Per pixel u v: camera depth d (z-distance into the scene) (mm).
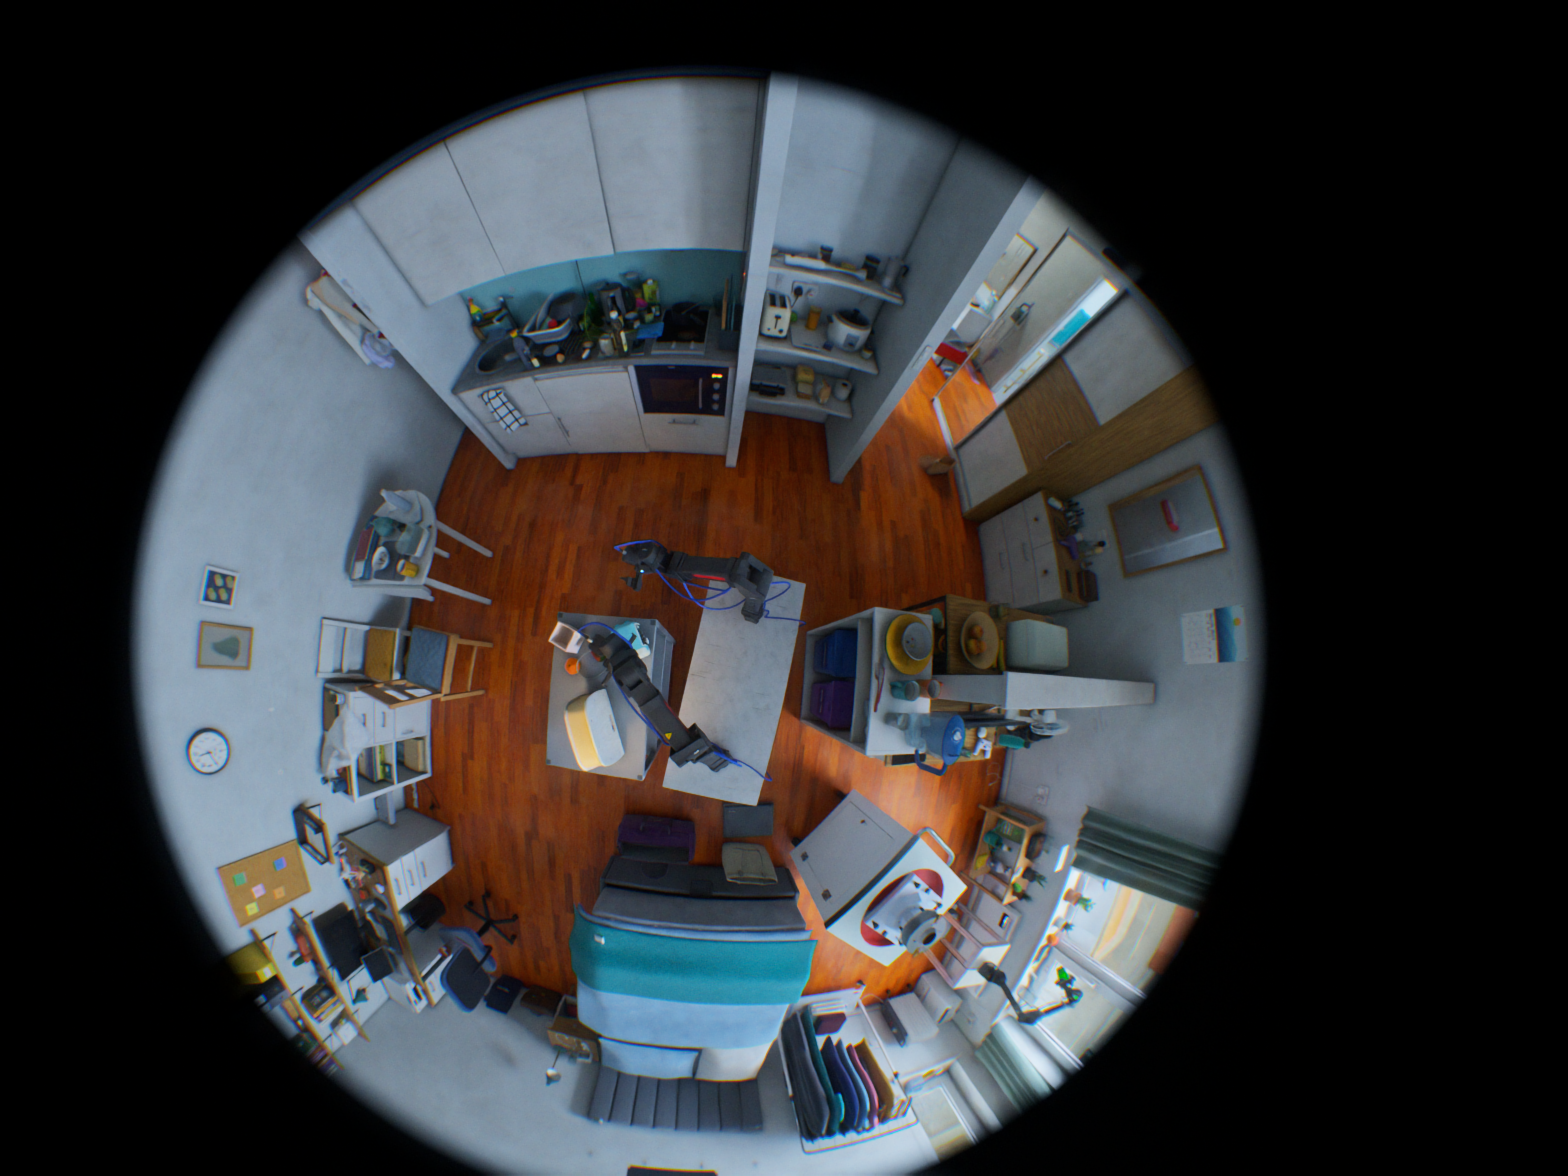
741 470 2090
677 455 2105
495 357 1333
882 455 2115
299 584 980
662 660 1415
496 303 1059
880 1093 602
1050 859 1140
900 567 2021
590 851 1840
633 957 1172
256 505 598
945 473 2109
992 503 1741
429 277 612
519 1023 1275
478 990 1006
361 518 1372
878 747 1070
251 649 683
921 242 544
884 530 2048
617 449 2012
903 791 1867
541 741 1915
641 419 1695
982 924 1280
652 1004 1113
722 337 1133
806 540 2037
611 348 1163
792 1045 1180
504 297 1034
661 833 1647
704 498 2068
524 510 2073
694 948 1193
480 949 1291
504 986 1532
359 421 1105
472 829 1843
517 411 1490
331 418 893
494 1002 1326
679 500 2067
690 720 1101
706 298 1191
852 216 572
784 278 1006
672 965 1159
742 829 1825
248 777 578
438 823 1819
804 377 1547
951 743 824
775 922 1277
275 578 808
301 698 1019
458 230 446
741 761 1080
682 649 1970
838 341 1171
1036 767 1532
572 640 1001
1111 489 904
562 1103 680
